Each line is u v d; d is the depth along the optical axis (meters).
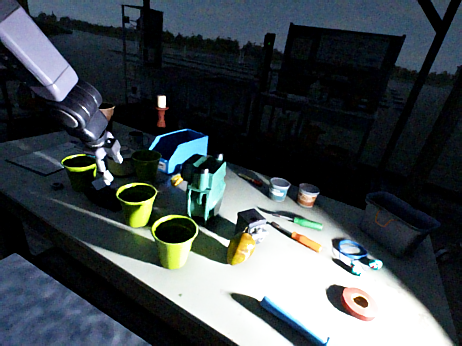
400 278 0.774
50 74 0.331
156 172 1.066
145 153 1.085
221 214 0.937
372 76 3.309
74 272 1.319
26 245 1.327
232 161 3.517
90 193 0.872
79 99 0.374
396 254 0.857
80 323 0.564
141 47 4.198
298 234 0.856
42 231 0.855
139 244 0.749
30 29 0.302
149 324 1.137
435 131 1.595
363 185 3.410
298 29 3.535
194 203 0.818
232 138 3.935
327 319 0.618
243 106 3.576
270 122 4.149
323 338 0.547
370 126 2.985
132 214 0.773
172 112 4.228
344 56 3.375
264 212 0.987
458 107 1.507
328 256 0.816
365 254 0.837
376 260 0.790
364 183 3.479
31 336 0.527
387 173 3.752
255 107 3.656
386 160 3.614
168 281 0.650
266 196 1.097
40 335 0.531
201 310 0.593
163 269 0.681
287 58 3.726
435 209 3.078
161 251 0.650
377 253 0.863
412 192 1.766
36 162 1.073
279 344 0.549
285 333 0.572
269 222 0.934
